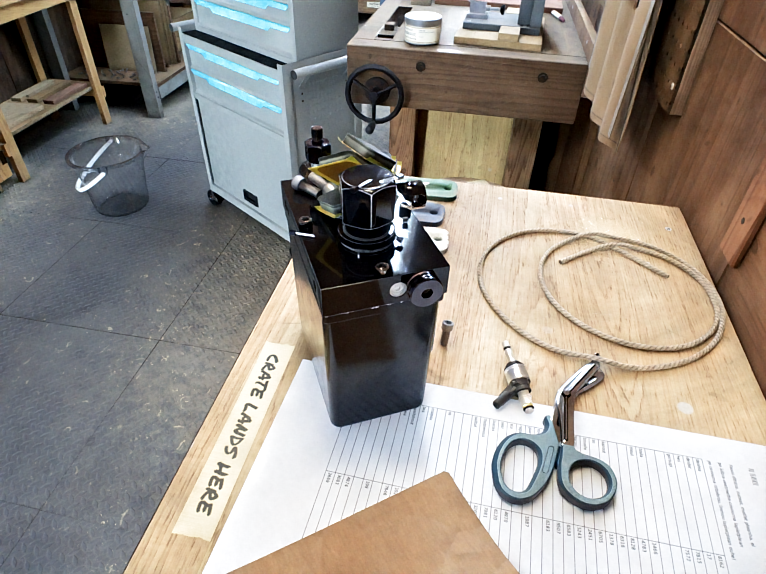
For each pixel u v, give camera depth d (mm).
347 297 349
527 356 522
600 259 649
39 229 2214
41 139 2878
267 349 520
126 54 3144
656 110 911
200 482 411
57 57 2986
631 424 462
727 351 534
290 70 1608
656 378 504
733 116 628
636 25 780
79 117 3114
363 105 3337
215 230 2236
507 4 1645
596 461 422
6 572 1172
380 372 414
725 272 603
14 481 1343
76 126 3015
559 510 400
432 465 428
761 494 413
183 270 2025
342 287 343
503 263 638
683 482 420
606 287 608
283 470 421
